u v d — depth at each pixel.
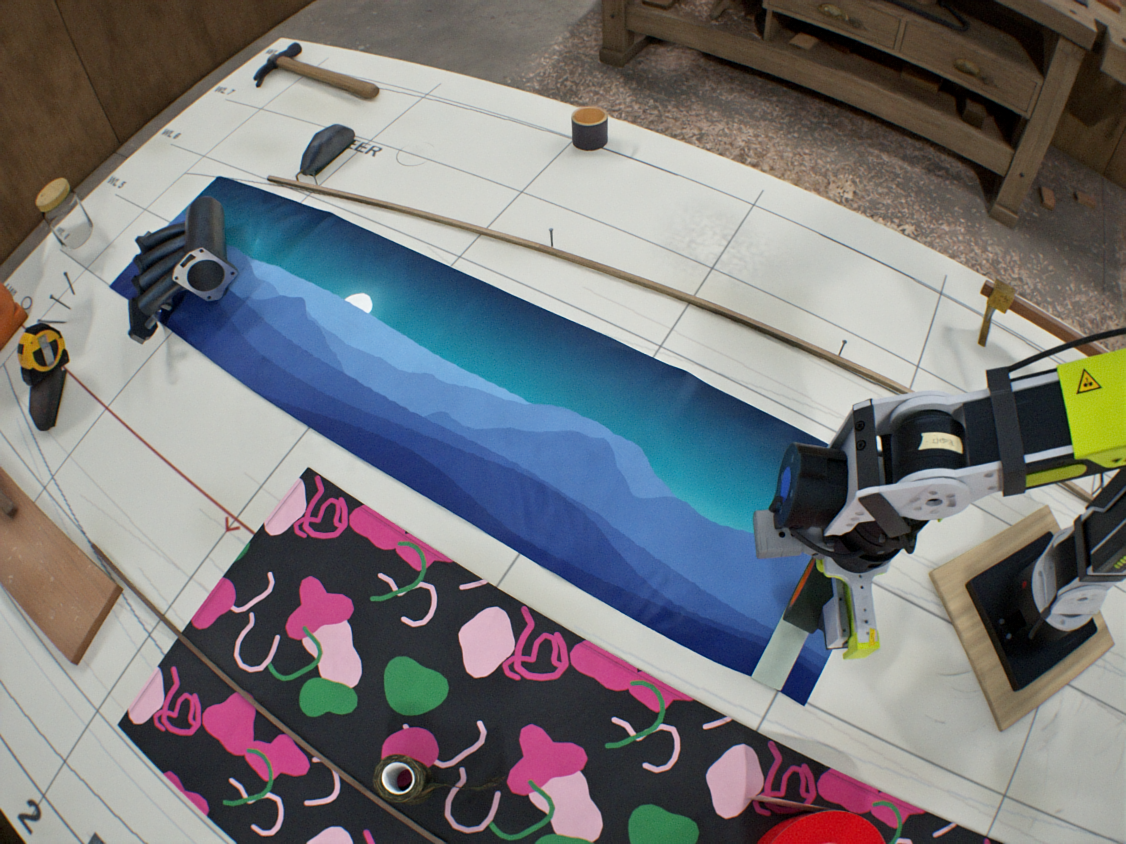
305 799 0.634
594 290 0.941
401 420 0.853
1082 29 1.362
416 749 0.661
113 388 0.912
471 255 0.985
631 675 0.691
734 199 1.020
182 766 0.647
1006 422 0.401
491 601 0.738
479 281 0.956
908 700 0.653
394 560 0.765
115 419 0.884
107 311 0.991
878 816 0.591
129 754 0.654
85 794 0.624
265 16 2.907
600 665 0.698
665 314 0.916
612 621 0.723
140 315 0.908
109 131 2.504
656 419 0.831
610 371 0.874
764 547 0.548
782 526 0.513
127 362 0.934
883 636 0.691
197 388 0.900
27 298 1.033
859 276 0.937
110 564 0.767
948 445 0.425
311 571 0.762
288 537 0.783
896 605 0.707
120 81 2.416
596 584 0.744
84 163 2.468
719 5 2.317
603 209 1.018
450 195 1.052
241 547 0.782
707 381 0.862
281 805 0.630
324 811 0.628
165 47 2.523
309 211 1.057
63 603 0.730
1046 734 0.607
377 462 0.827
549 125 1.129
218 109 1.255
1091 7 1.431
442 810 0.628
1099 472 0.369
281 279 0.983
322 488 0.813
